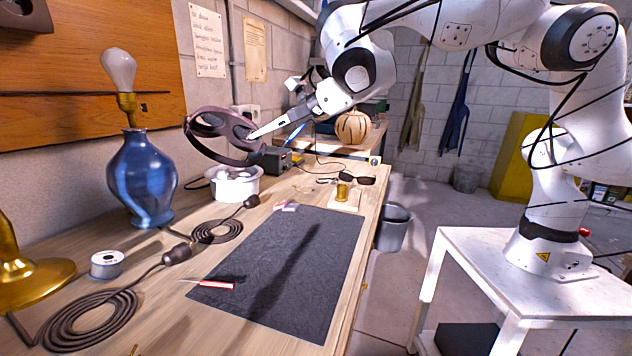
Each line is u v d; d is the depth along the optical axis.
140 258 0.505
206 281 0.435
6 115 0.452
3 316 0.376
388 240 1.812
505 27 0.465
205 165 0.961
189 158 0.882
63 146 0.551
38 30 0.438
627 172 0.538
